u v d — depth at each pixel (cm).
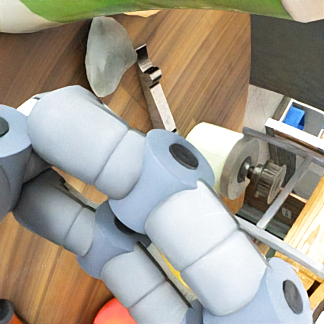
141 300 6.3
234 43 13.5
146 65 10.3
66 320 20.0
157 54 10.5
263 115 182.5
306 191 294.9
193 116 16.7
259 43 23.7
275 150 236.8
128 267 6.0
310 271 62.8
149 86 11.3
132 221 5.0
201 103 16.3
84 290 19.7
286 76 30.6
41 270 14.9
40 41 6.2
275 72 31.0
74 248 6.1
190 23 9.9
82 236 5.8
